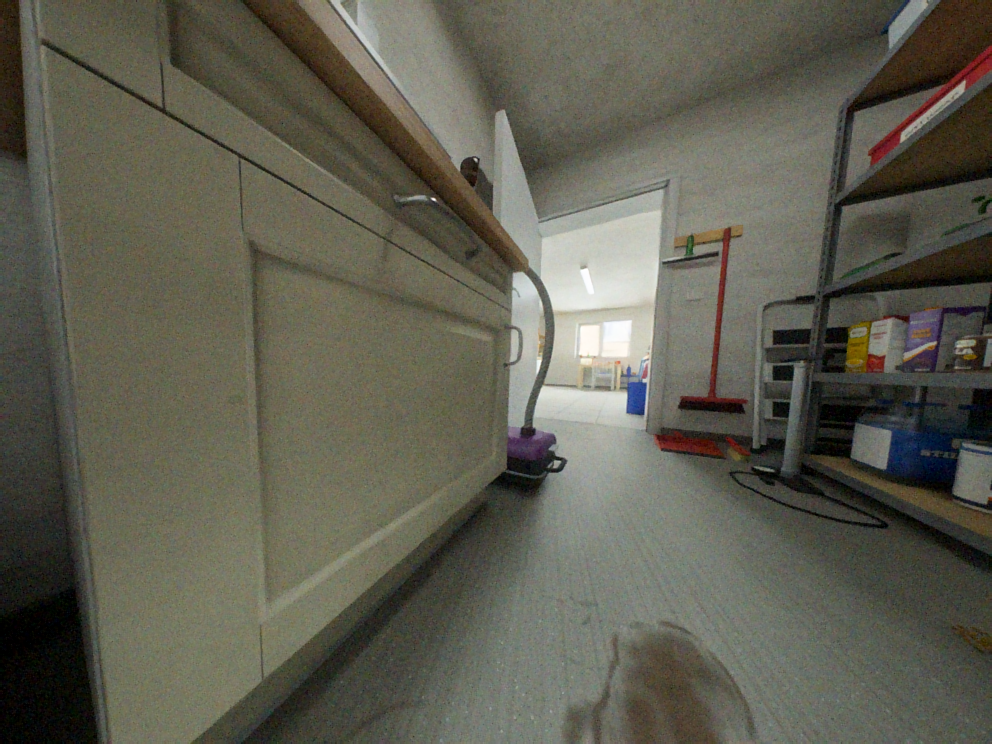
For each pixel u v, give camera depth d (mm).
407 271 322
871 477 744
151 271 147
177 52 155
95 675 150
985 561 510
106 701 143
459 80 1082
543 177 1762
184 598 167
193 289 162
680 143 1390
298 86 206
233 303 179
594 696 288
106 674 142
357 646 336
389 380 308
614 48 1115
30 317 325
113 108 133
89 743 246
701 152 1349
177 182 154
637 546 538
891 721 271
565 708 277
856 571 479
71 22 122
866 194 860
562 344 6322
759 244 1261
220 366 175
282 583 223
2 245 308
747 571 475
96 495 136
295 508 227
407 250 320
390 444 315
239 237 180
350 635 350
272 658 214
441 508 419
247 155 181
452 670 311
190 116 157
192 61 161
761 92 1230
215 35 168
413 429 350
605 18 1021
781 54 1127
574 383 6230
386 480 313
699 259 1377
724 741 254
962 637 358
